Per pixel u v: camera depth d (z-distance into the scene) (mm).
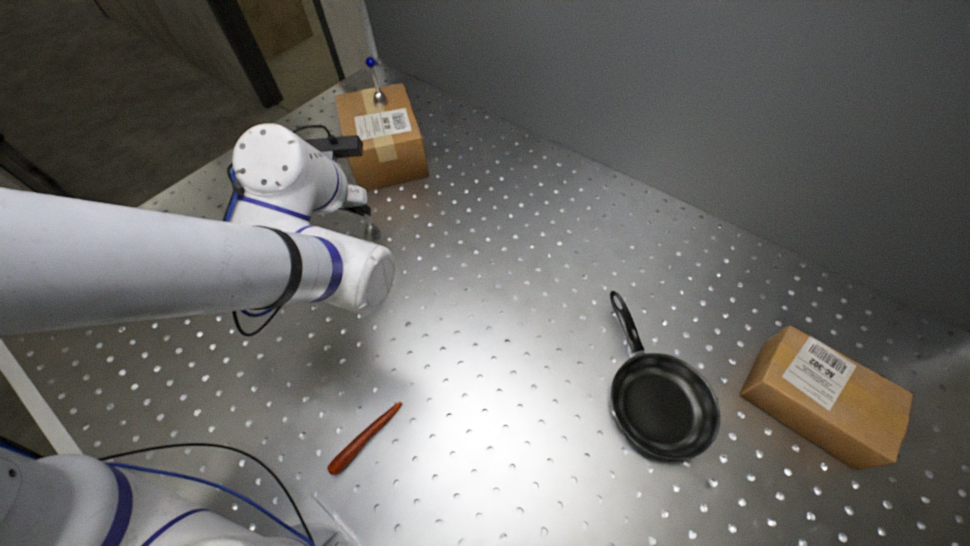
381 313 943
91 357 892
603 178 1173
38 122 2594
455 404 828
